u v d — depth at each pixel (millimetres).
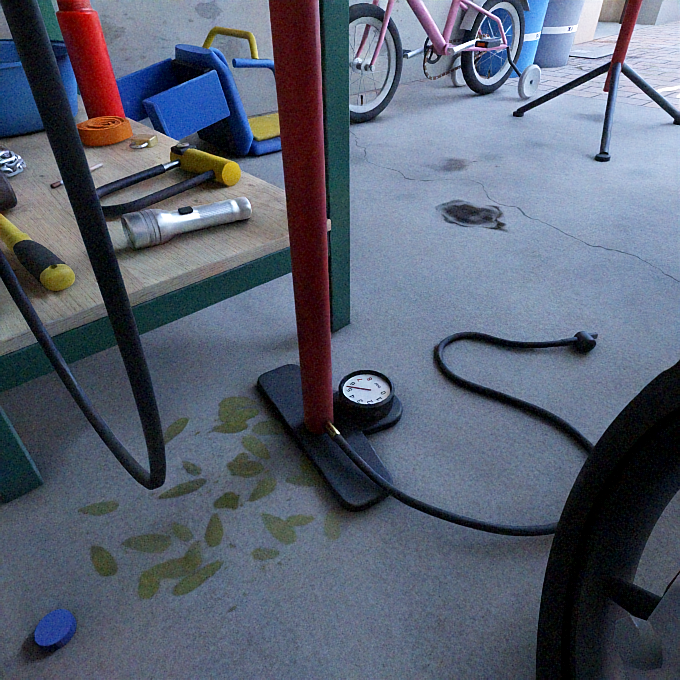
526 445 632
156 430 168
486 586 493
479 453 623
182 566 514
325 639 458
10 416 687
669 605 244
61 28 974
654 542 528
